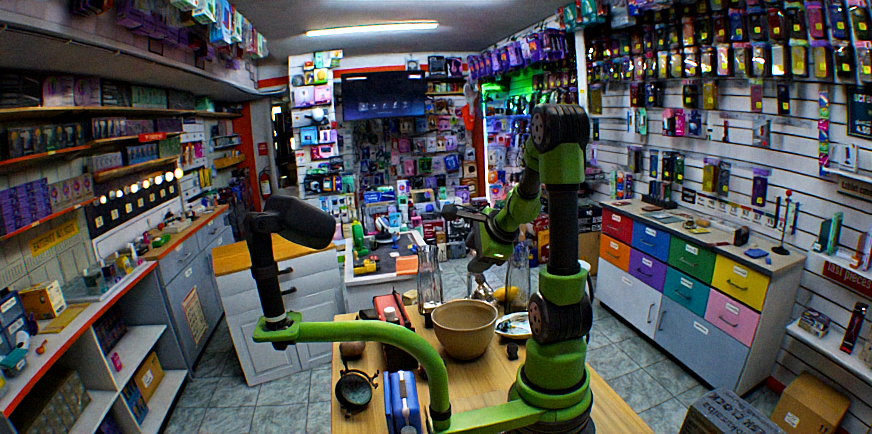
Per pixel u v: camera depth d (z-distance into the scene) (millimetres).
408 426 586
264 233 405
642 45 2301
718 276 1665
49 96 1130
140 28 1354
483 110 5176
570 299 491
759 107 1482
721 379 1617
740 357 1493
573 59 3183
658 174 2611
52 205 1260
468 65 4832
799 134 1342
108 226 1974
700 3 1632
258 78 4390
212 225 2945
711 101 1827
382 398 790
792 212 1430
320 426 1837
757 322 1394
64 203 1367
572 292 487
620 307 2603
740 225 1891
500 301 1177
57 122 1370
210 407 1899
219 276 1939
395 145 5471
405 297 2031
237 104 4839
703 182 2026
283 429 1793
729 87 1774
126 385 1482
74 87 1345
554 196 479
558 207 478
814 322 1192
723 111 1869
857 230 1044
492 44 4398
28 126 1101
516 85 4896
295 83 4044
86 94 1478
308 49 3803
